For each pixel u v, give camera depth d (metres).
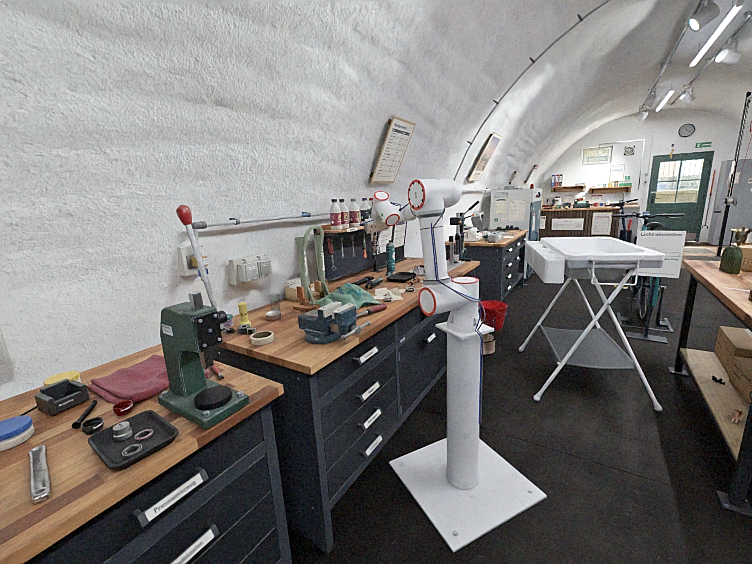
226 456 0.924
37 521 0.612
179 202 1.371
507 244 3.711
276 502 1.096
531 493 1.580
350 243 2.256
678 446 1.835
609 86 5.377
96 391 1.024
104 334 1.288
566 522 1.448
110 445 0.798
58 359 1.184
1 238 0.994
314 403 1.213
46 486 0.672
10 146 0.934
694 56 4.751
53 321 1.149
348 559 1.342
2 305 1.035
